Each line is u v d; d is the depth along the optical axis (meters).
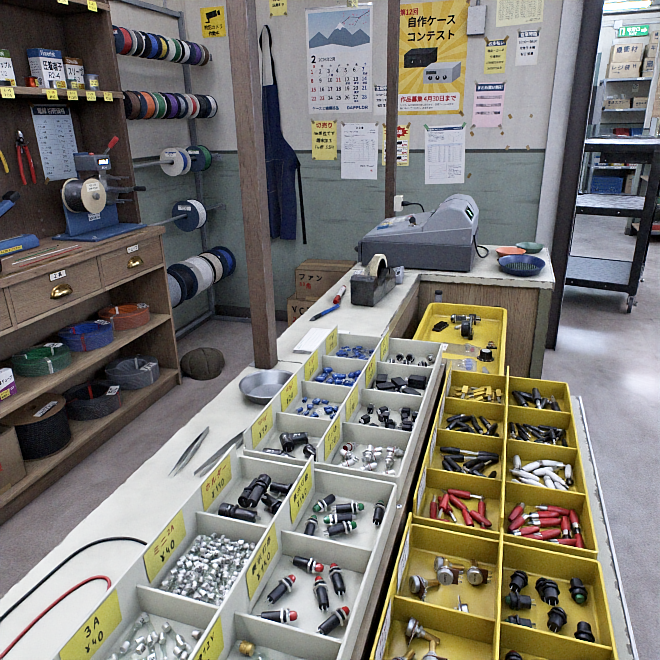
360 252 1.768
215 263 3.163
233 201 3.362
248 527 0.545
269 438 0.735
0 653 0.507
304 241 3.303
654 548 1.641
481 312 1.617
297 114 3.049
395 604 0.520
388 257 1.741
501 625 0.489
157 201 2.959
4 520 1.812
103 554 0.621
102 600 0.433
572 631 0.512
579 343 3.101
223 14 2.978
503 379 0.942
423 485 0.676
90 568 0.602
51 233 2.281
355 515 0.584
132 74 2.675
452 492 0.692
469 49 2.674
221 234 3.470
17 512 1.860
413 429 0.694
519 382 0.935
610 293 3.934
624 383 2.635
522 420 0.852
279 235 3.315
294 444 0.719
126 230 2.312
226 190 3.350
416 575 0.578
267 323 1.028
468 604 0.543
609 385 2.619
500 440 0.767
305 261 3.239
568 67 2.548
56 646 0.513
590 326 3.341
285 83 3.010
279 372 1.007
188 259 3.065
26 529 1.780
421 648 0.499
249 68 0.869
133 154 2.737
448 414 0.887
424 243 1.701
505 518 0.657
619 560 1.600
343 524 0.564
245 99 0.889
